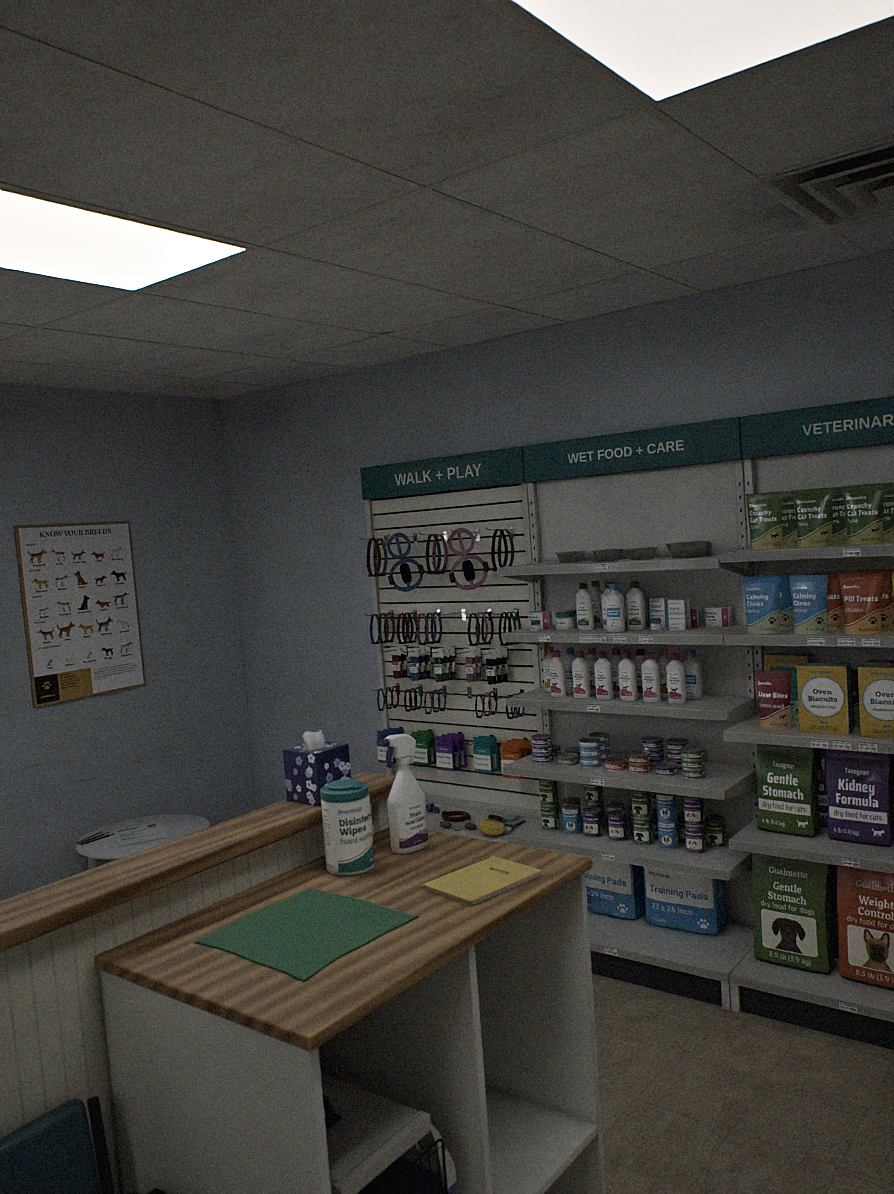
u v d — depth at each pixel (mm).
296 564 5303
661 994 3644
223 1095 1595
